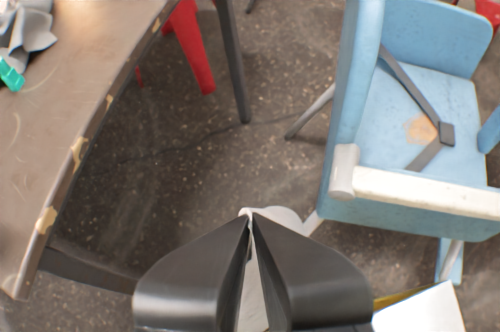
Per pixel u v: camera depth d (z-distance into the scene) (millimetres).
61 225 1067
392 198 261
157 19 406
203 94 1262
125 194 1103
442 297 344
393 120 511
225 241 103
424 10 454
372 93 539
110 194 1108
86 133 328
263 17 1451
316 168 1086
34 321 901
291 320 66
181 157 1149
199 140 1174
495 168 1012
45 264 329
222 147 1152
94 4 435
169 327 66
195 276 76
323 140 1130
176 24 1000
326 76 1257
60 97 349
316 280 72
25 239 269
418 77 549
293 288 70
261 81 1271
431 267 894
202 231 1023
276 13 1458
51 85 361
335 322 66
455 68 538
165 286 70
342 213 430
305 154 1112
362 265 927
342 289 68
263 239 107
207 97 1258
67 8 446
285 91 1239
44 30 412
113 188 1118
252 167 1108
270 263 94
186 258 87
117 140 1210
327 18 1419
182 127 1206
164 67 1358
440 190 254
